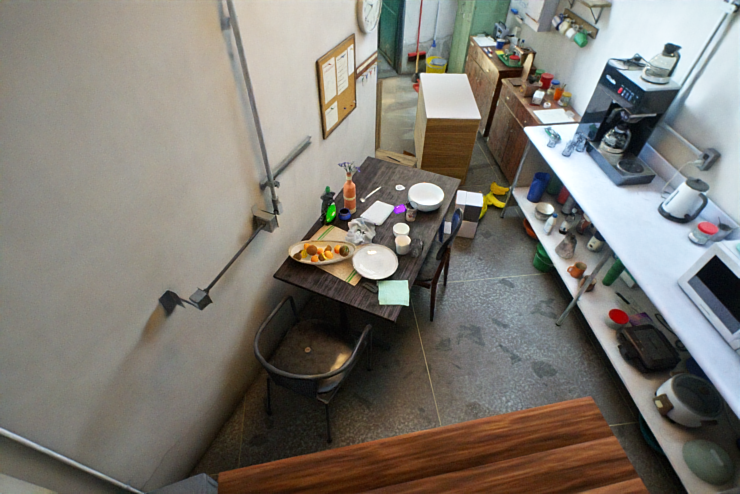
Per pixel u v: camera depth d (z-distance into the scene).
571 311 2.900
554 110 3.338
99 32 1.015
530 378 2.542
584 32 3.060
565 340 2.733
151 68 1.181
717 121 2.152
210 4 1.305
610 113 2.533
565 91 3.474
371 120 2.994
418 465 1.024
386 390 2.484
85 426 1.374
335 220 2.510
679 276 1.967
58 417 1.261
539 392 2.478
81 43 0.984
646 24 2.563
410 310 2.902
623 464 1.027
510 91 3.629
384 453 1.043
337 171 2.702
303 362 2.139
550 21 3.571
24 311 1.059
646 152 2.626
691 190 2.116
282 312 2.594
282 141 1.958
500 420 1.103
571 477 1.006
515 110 3.604
